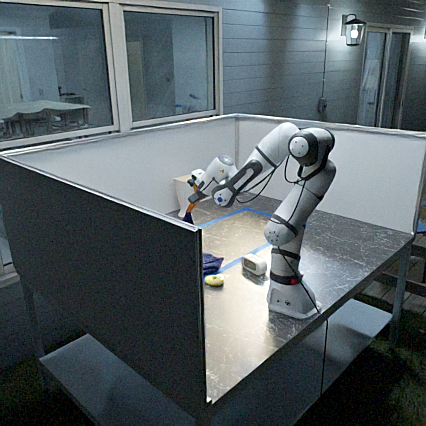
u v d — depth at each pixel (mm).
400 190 2300
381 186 2369
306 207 1494
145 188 2522
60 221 1513
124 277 1289
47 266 1718
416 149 2187
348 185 2510
